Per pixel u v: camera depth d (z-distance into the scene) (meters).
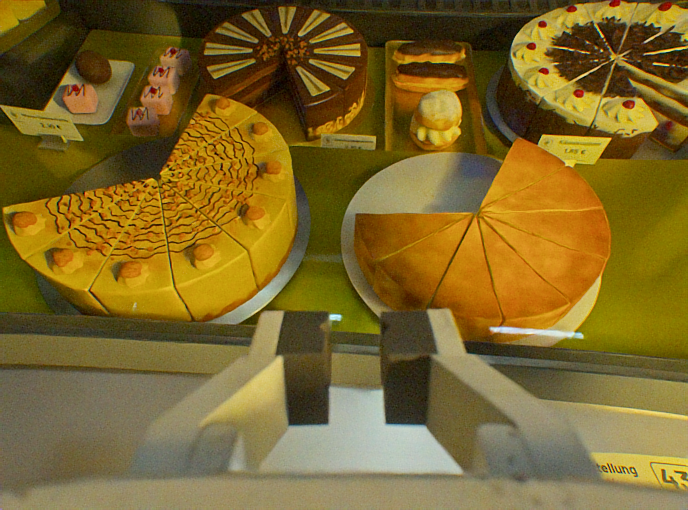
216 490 0.052
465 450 0.082
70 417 0.351
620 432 0.345
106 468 0.332
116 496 0.052
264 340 0.089
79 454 0.337
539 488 0.051
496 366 0.342
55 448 0.340
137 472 0.063
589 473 0.061
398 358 0.085
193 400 0.075
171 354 0.356
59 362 0.364
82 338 0.355
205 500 0.051
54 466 0.333
